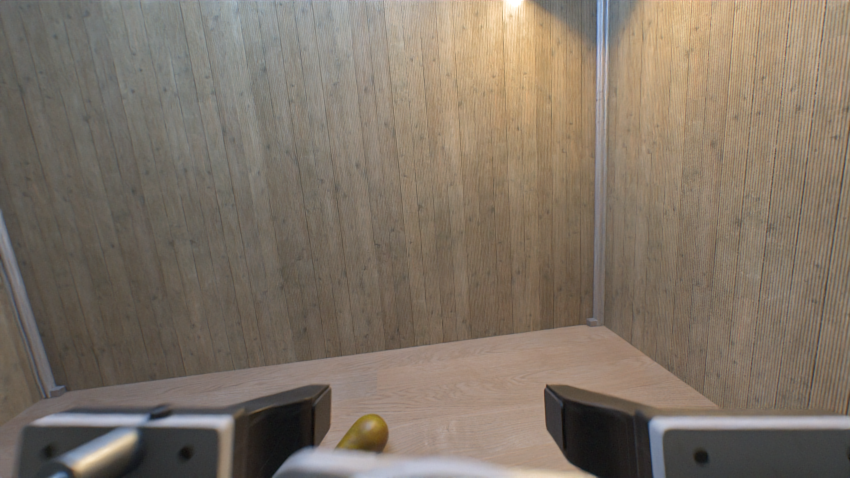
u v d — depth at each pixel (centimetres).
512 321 89.9
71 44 68.1
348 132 77.0
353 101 75.9
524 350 82.3
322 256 81.3
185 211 76.1
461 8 74.9
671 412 7.3
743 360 54.3
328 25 72.6
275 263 80.4
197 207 76.3
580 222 87.0
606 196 84.5
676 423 6.7
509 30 76.9
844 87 39.2
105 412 7.6
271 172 76.7
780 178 46.7
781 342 48.5
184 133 73.3
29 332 75.2
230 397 73.3
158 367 81.7
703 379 62.0
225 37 70.9
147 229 75.9
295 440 11.4
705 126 56.8
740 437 6.5
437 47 75.8
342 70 74.5
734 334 55.4
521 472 5.3
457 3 74.7
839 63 39.5
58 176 72.1
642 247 74.1
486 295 87.8
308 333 84.3
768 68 46.8
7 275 73.0
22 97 68.8
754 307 51.8
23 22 66.5
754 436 6.5
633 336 79.8
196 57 71.0
